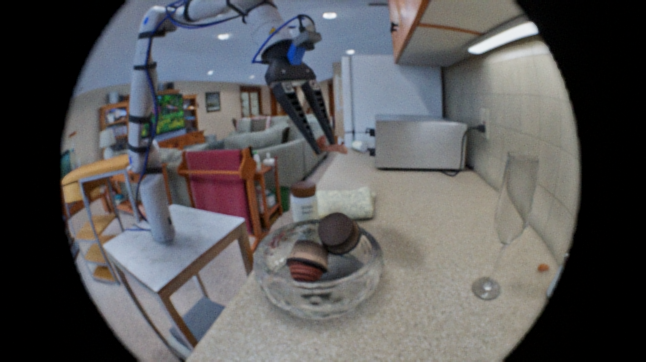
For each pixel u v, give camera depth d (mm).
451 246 415
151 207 617
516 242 372
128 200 2617
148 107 525
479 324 219
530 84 383
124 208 2405
